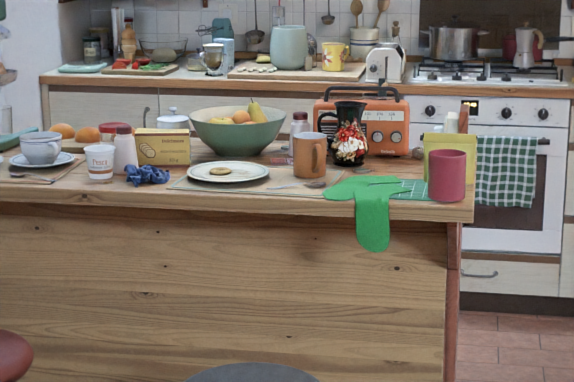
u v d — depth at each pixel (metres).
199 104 4.061
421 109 3.913
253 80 3.983
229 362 2.714
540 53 4.160
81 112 4.156
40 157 2.510
